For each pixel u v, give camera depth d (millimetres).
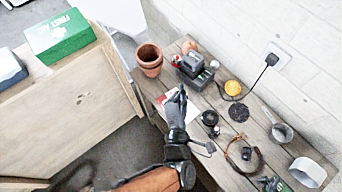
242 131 840
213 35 920
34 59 805
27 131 996
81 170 1561
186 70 896
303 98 702
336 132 671
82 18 788
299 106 740
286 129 807
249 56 805
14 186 1205
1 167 1068
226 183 756
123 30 1014
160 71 988
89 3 1110
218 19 825
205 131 857
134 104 1451
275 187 675
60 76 879
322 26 511
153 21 1391
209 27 908
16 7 2416
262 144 813
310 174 673
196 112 884
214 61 951
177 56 968
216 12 810
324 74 584
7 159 1052
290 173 761
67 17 794
